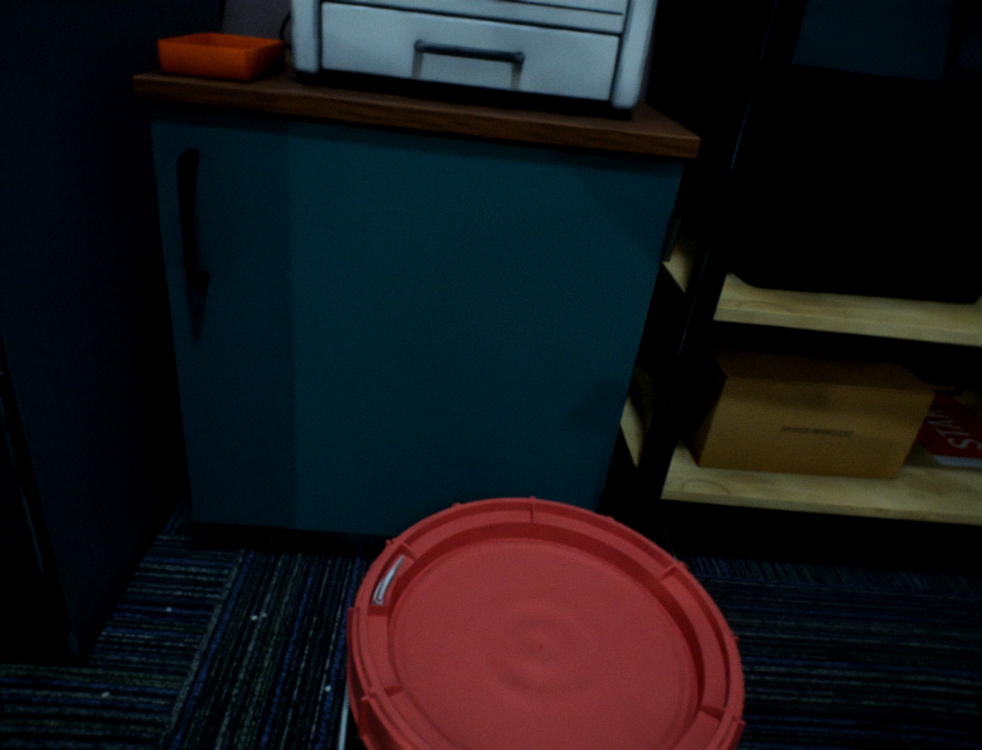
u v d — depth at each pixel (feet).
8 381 2.032
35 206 2.058
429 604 2.041
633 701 1.827
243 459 2.884
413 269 2.489
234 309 2.565
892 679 2.943
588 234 2.429
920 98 3.711
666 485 3.115
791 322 2.705
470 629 1.977
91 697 2.502
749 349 3.318
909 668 3.005
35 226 2.068
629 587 2.180
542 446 2.856
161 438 3.188
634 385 3.925
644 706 1.817
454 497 2.982
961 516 3.166
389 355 2.655
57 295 2.224
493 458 2.885
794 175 3.518
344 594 3.049
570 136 2.243
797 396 3.097
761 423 3.160
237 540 3.271
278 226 2.417
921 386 3.155
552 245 2.447
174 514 3.381
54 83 2.092
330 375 2.696
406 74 2.333
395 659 1.854
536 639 1.973
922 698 2.874
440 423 2.802
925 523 3.941
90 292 2.432
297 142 2.284
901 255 2.860
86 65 2.259
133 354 2.819
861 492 3.228
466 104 2.366
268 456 2.877
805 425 3.173
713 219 2.533
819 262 2.843
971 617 3.318
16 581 2.319
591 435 2.830
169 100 2.193
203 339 2.623
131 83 2.582
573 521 2.325
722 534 3.675
